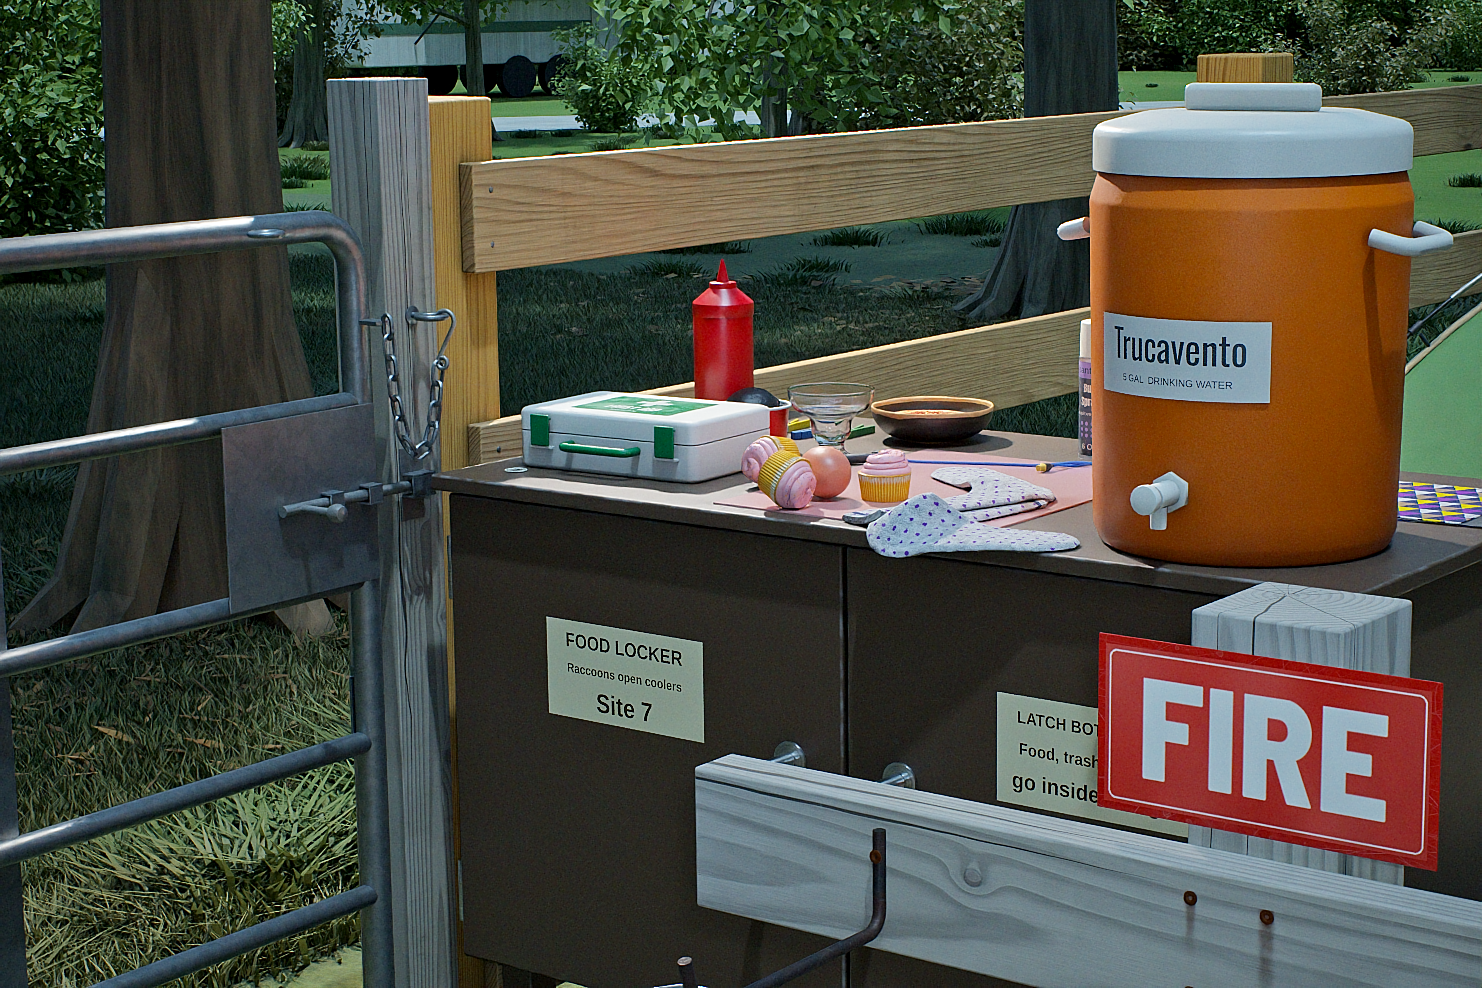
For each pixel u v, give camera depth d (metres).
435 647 3.445
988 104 19.984
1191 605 2.717
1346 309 2.666
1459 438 4.612
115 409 6.156
